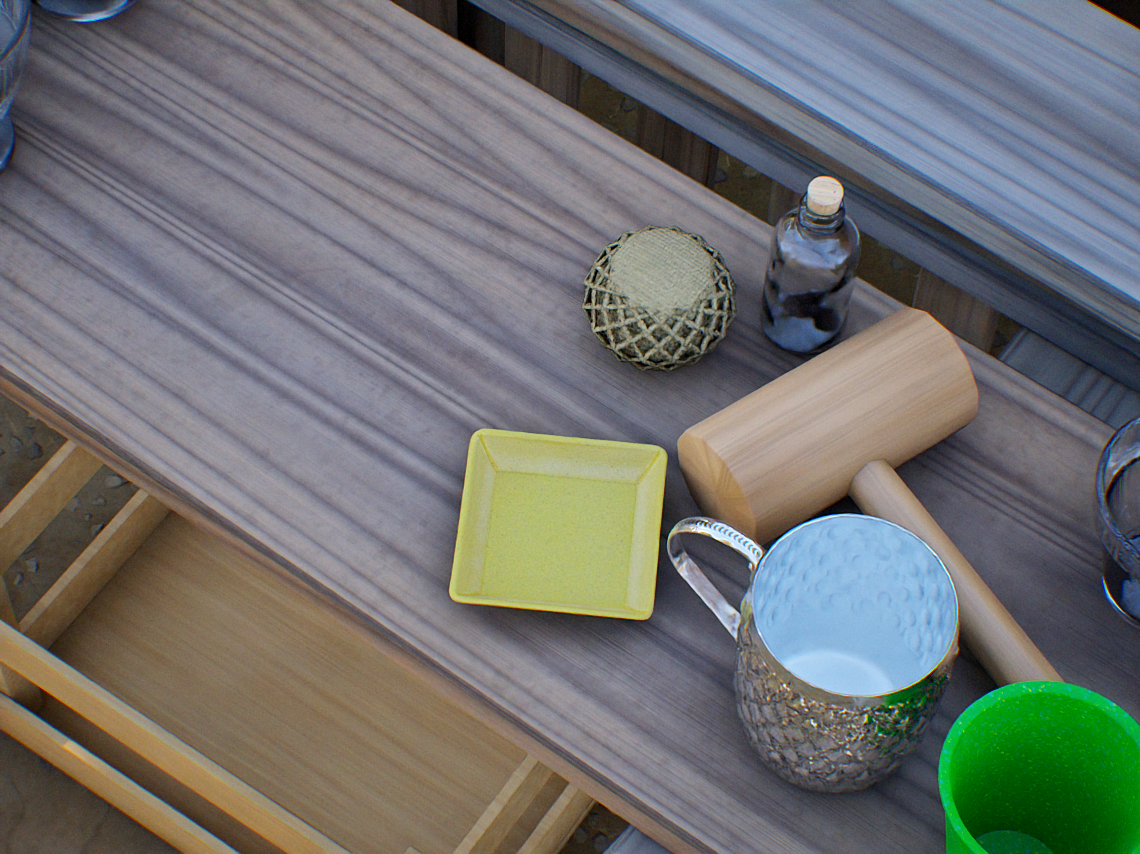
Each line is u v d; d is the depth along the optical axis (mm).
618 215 1266
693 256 1190
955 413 1166
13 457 2056
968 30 1267
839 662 1143
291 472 1189
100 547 1946
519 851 1827
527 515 1173
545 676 1138
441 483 1187
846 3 1275
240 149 1283
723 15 1270
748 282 1247
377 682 1952
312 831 1684
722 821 1105
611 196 1272
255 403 1207
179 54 1313
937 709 1079
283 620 1978
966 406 1168
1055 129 1237
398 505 1181
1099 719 1024
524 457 1182
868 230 1286
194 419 1202
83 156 1279
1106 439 1205
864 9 1273
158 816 1845
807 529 1069
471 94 1303
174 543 2010
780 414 1140
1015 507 1186
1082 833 1068
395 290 1241
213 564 2001
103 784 1868
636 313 1179
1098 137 1235
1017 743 1049
